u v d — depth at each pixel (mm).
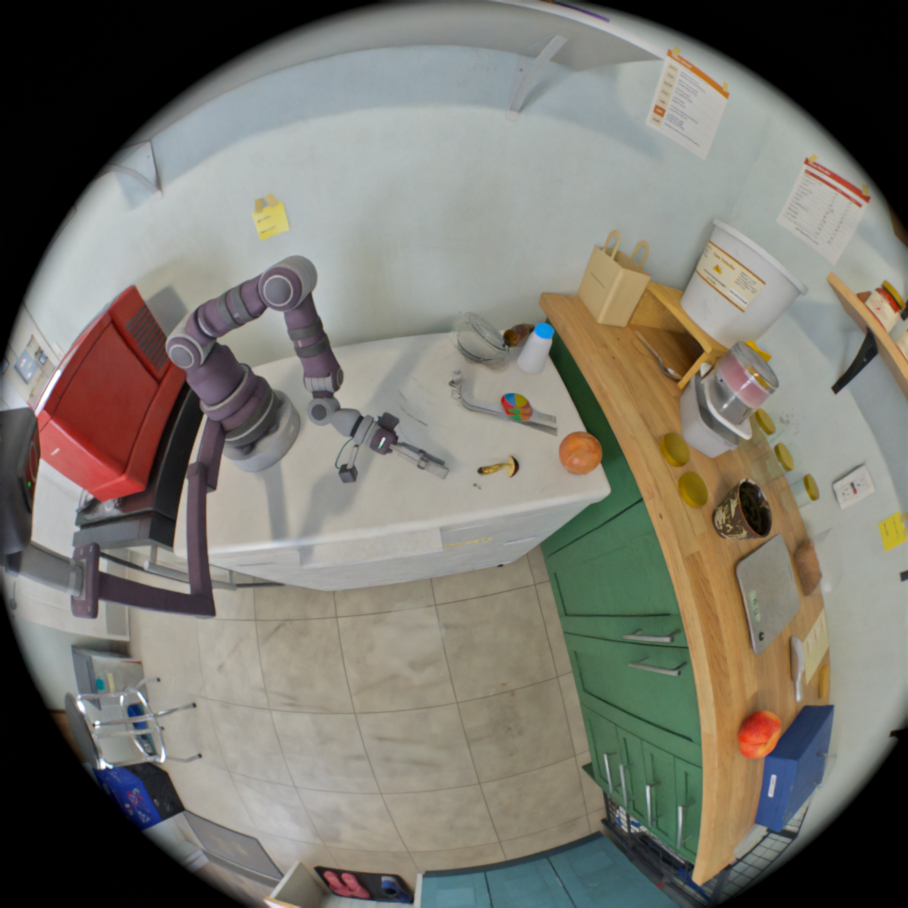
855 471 273
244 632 924
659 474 440
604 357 566
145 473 323
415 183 361
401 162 309
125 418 260
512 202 435
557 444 515
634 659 547
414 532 435
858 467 269
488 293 666
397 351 586
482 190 401
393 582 1064
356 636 1023
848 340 225
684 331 702
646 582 524
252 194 248
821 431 372
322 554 400
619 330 636
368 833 535
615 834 494
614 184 382
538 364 567
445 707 932
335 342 688
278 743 706
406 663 1002
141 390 299
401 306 647
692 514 413
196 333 208
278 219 329
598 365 549
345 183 318
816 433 388
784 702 241
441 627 1089
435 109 209
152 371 327
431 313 690
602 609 710
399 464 463
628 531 568
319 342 287
